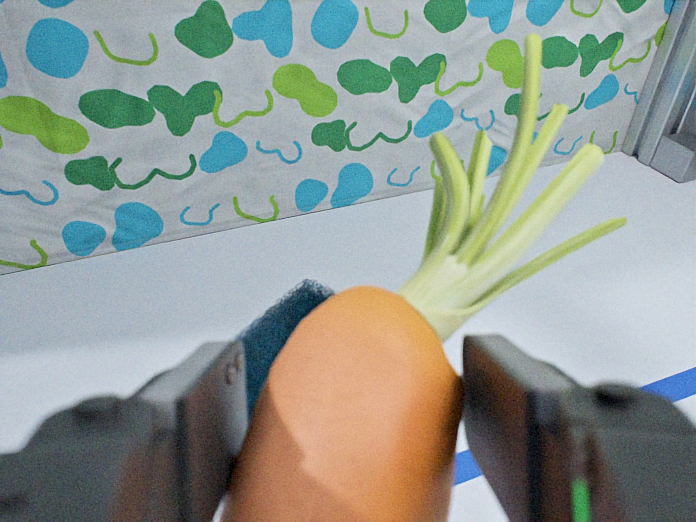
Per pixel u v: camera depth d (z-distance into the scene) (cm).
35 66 35.2
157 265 43.7
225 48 38.8
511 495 7.4
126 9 35.2
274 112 43.0
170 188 43.6
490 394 8.4
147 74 37.9
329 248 45.6
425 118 48.5
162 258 44.4
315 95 43.4
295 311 37.5
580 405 5.8
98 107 38.0
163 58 37.7
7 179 38.7
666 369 35.3
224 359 8.9
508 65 48.4
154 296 40.7
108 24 35.3
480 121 50.9
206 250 45.3
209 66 39.1
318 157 46.9
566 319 39.0
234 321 38.6
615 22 49.8
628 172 56.5
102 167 40.6
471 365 9.6
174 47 37.5
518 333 37.8
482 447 9.0
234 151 43.7
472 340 9.5
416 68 45.2
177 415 6.8
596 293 41.2
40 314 39.1
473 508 27.8
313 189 48.6
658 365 35.6
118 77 37.4
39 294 40.8
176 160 42.4
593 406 5.8
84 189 41.1
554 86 51.7
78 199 41.4
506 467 7.6
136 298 40.5
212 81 39.8
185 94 39.7
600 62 52.0
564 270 43.4
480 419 9.1
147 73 37.9
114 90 37.8
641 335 37.7
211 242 46.2
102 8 34.6
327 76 42.8
